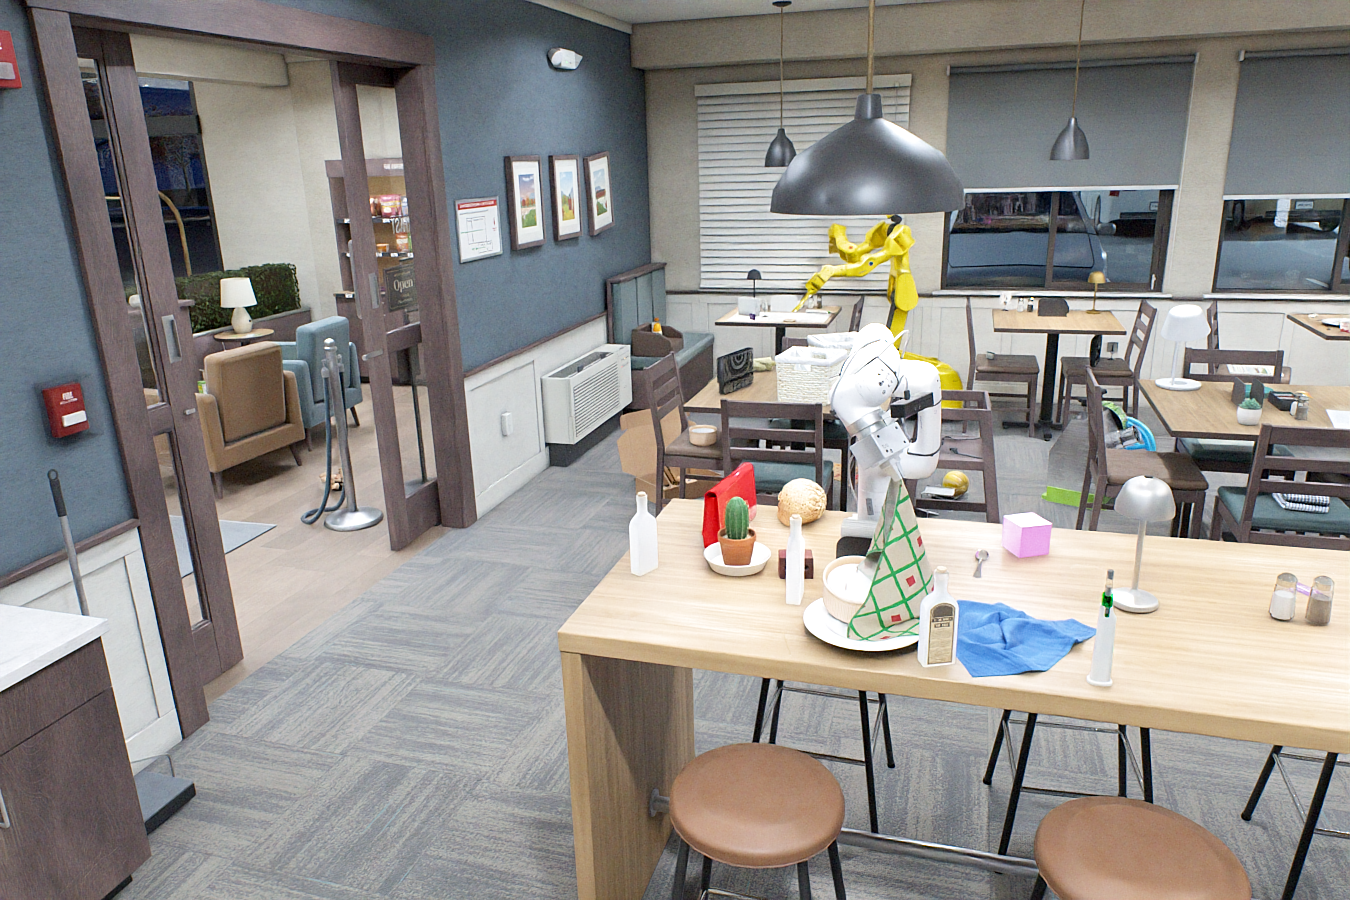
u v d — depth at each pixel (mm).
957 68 6517
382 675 3557
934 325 7104
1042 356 6952
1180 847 1646
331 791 2906
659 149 7331
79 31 2856
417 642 3794
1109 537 2294
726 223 7299
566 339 6082
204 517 3448
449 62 4557
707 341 7379
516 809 2801
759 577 2134
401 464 4657
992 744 3039
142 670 3027
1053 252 6781
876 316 7217
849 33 6426
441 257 4557
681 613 1977
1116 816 1727
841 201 1720
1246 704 1601
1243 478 5352
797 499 2375
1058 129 6481
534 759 3032
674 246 7521
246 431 5601
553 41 5643
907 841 2283
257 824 2770
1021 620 1826
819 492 2391
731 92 6967
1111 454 4336
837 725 3164
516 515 5119
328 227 8385
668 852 2610
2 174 2498
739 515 2142
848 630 1844
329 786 2930
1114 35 5984
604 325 6697
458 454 4840
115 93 2987
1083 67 6334
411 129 4383
